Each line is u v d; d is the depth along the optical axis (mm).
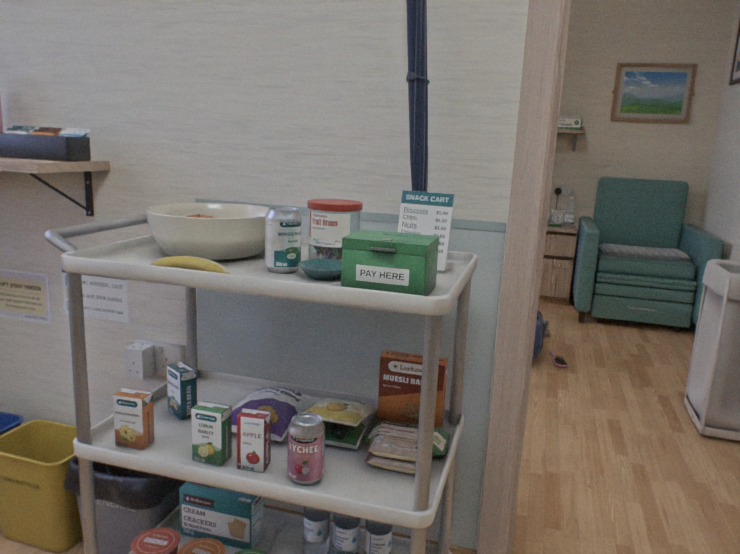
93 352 1738
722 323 2348
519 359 1394
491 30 1283
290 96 1430
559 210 4479
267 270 1136
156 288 1638
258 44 1426
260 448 1112
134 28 1504
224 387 1493
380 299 926
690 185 4405
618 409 2690
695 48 4227
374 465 1152
